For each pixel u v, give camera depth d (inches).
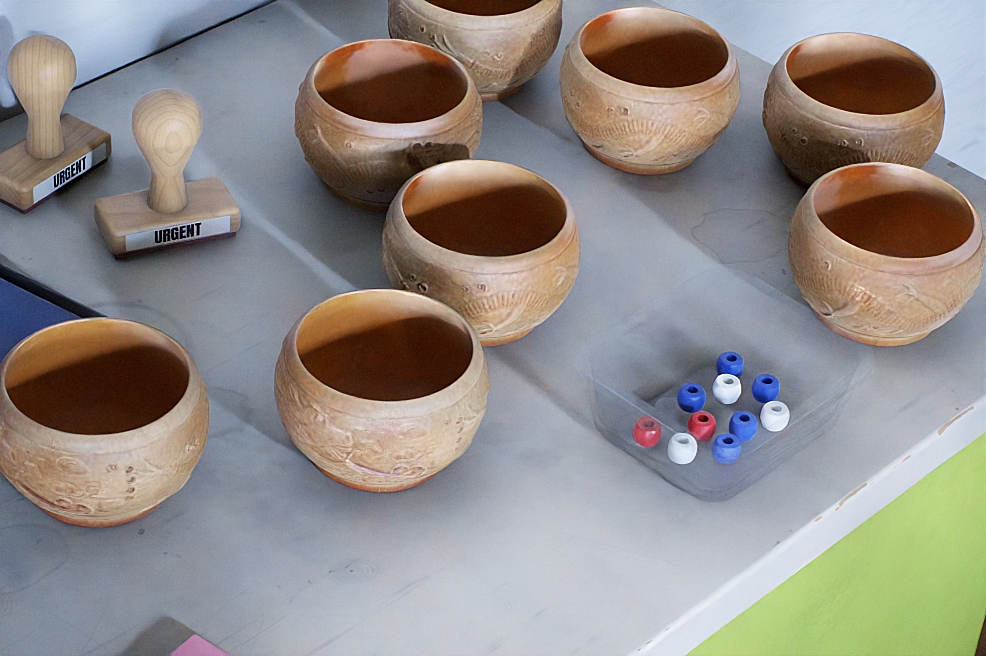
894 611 48.28
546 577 40.00
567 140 49.71
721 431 43.12
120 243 45.35
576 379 43.93
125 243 45.39
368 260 46.18
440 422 40.02
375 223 47.09
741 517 41.44
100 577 39.28
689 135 47.90
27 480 39.09
